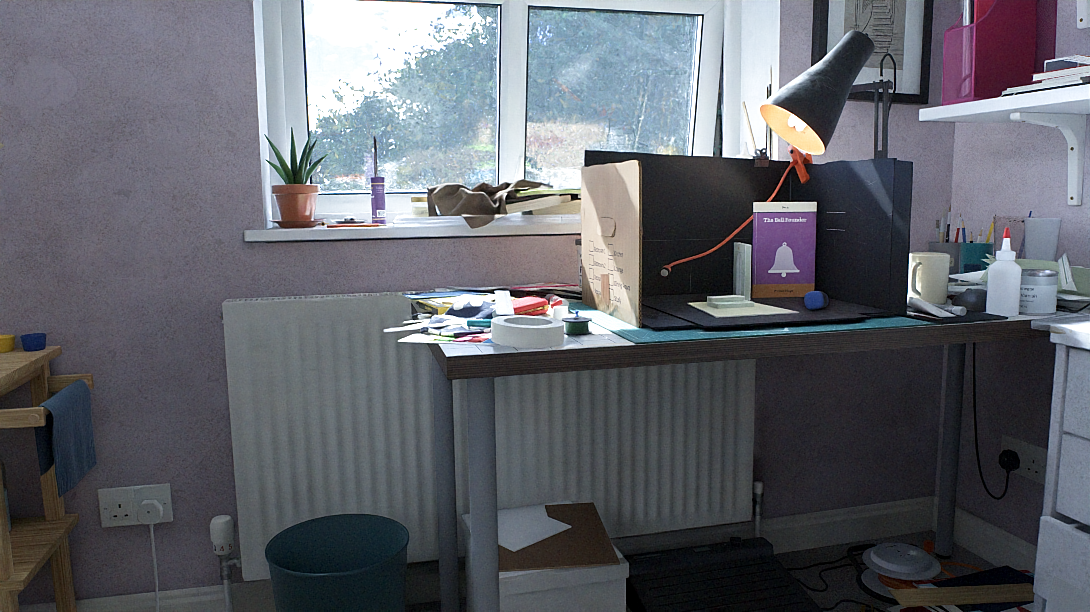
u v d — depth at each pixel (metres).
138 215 1.601
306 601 1.370
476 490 1.150
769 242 1.525
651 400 1.846
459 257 1.777
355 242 1.716
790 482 2.067
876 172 1.370
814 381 2.047
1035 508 1.855
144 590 1.694
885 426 2.121
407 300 1.671
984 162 1.967
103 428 1.633
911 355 2.114
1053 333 1.227
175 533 1.696
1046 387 1.814
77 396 1.478
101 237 1.588
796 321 1.251
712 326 1.216
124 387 1.634
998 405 1.958
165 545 1.694
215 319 1.663
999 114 1.692
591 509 1.724
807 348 1.214
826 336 1.220
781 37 1.906
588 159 1.532
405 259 1.748
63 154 1.552
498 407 1.756
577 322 1.212
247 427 1.626
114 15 1.543
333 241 1.704
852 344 1.234
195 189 1.622
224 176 1.633
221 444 1.698
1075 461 1.211
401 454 1.709
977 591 1.596
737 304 1.391
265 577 1.668
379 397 1.683
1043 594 1.239
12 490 1.603
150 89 1.577
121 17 1.547
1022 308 1.358
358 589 1.380
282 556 1.519
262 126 1.711
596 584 1.478
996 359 1.959
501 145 2.072
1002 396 1.944
